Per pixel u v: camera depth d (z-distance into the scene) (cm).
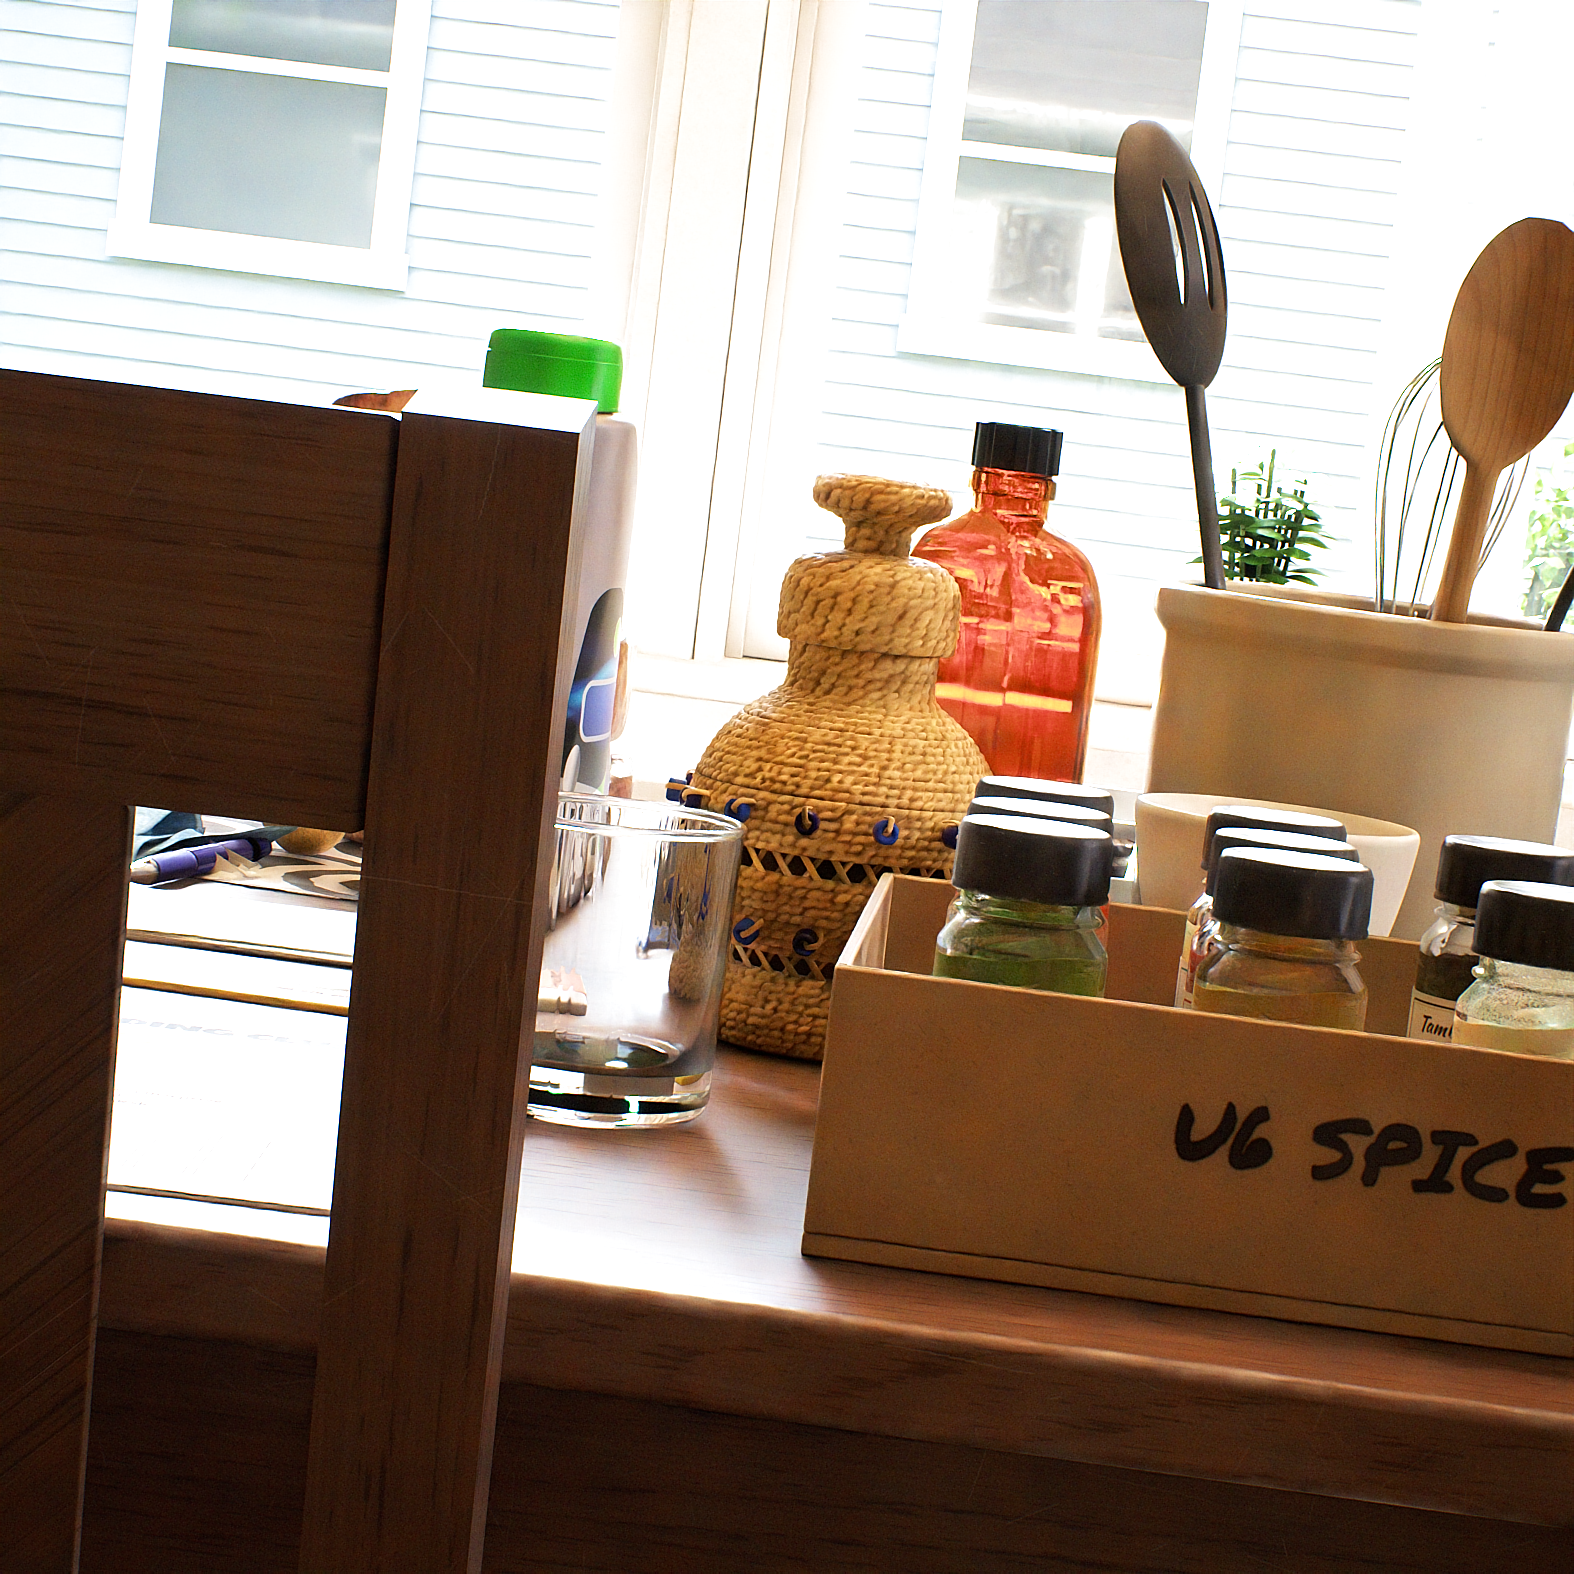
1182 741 149.0
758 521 309.2
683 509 300.4
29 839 87.0
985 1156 113.3
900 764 143.9
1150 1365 106.7
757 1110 134.9
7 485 84.8
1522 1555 113.0
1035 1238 113.3
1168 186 156.0
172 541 84.9
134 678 85.6
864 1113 113.4
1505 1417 106.1
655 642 301.2
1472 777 146.0
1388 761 145.2
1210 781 147.7
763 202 299.5
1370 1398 106.3
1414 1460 106.2
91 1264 89.2
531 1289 107.6
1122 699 308.2
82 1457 90.4
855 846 143.1
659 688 297.6
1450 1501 106.3
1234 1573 113.6
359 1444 88.6
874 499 145.1
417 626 84.5
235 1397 115.2
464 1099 86.7
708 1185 121.8
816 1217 113.7
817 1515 114.3
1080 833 116.6
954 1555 114.1
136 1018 136.9
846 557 145.7
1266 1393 106.4
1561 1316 112.5
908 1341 107.0
